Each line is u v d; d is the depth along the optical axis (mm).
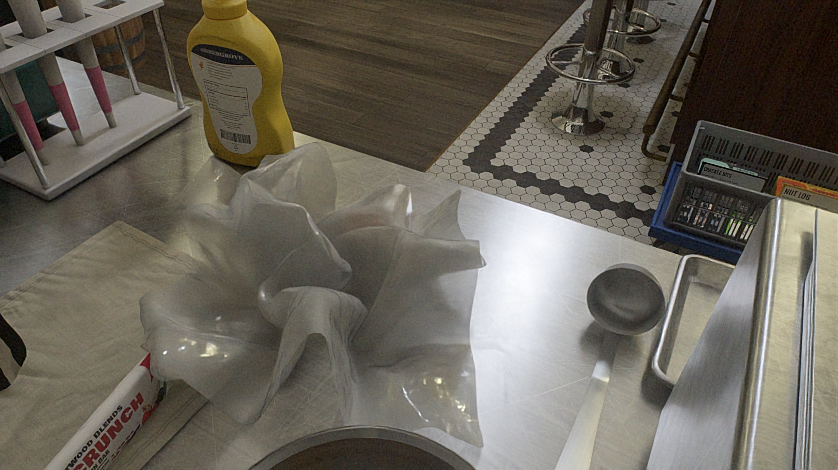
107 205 581
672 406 346
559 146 2358
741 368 207
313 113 2537
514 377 432
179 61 2922
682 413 300
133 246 535
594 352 450
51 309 476
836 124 1762
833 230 241
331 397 418
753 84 1814
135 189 602
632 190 2138
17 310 474
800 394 188
